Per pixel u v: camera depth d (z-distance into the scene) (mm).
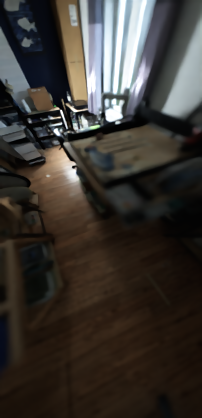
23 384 890
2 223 956
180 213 1234
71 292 1204
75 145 1032
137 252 1392
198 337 976
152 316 1065
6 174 1232
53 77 2044
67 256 1412
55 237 1561
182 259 1321
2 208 906
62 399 842
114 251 1414
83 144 1034
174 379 864
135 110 1088
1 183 1352
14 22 1451
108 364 921
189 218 1194
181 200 675
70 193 2010
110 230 1574
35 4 1404
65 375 903
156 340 980
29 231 1308
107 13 1186
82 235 1556
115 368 908
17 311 599
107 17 1208
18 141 2103
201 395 819
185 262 1302
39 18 1495
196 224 1468
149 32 855
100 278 1260
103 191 763
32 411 821
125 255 1380
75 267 1337
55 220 1714
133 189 644
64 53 1743
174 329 1010
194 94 892
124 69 1439
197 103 904
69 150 1086
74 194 1991
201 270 1250
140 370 896
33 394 861
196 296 1129
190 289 1162
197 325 1016
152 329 1018
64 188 2089
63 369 920
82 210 1790
